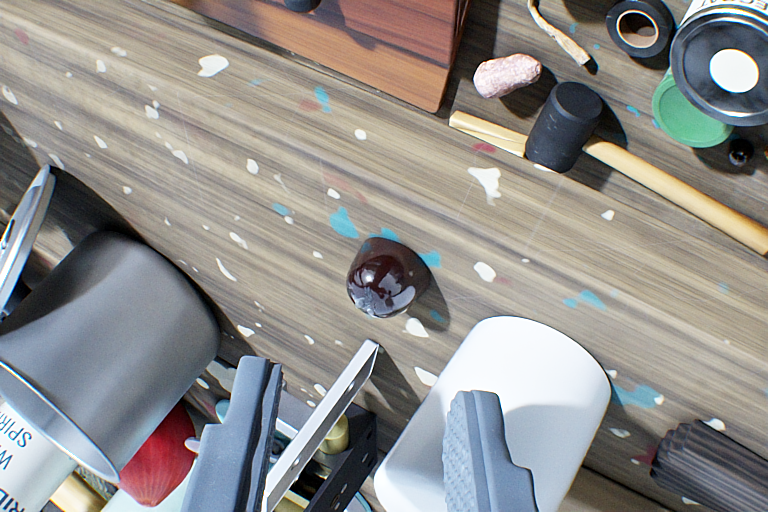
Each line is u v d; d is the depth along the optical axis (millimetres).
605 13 770
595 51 810
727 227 835
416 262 278
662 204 904
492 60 866
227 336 424
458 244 263
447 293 286
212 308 408
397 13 860
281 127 277
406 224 271
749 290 241
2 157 427
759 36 568
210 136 297
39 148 390
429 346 319
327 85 291
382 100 287
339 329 349
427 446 244
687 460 254
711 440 253
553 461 245
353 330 343
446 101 978
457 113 971
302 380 411
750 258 883
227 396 493
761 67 586
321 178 278
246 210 321
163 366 380
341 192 278
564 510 318
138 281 379
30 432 594
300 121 279
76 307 365
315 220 299
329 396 321
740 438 253
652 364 252
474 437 200
